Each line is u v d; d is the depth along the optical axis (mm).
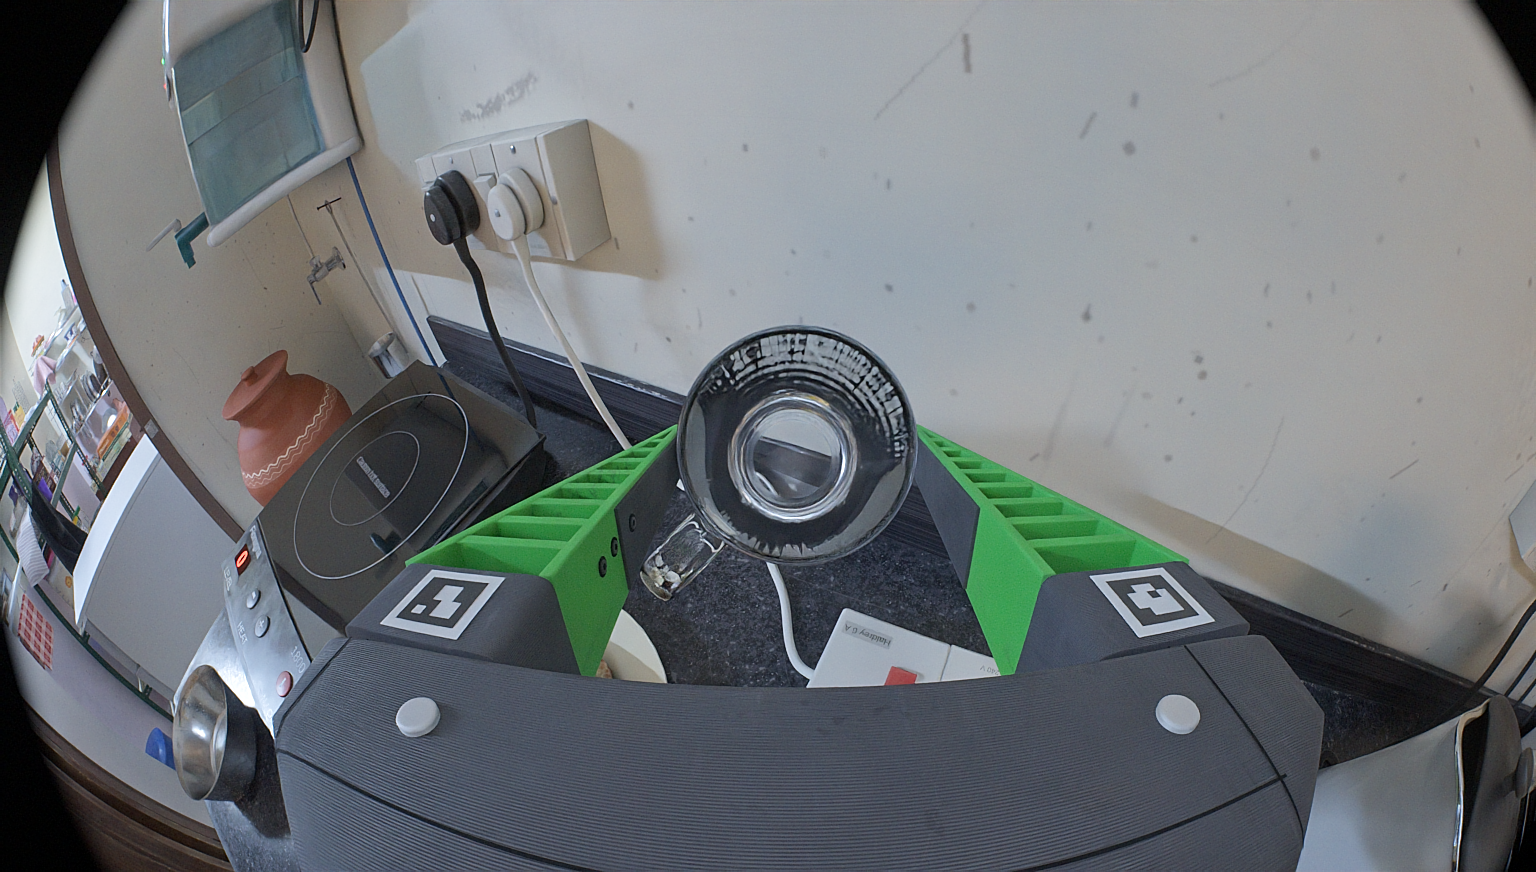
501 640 66
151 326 328
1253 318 160
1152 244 168
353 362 848
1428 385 107
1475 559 108
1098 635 66
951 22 144
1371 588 185
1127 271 183
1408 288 96
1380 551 169
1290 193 116
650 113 230
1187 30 100
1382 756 99
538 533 105
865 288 256
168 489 587
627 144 250
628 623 316
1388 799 71
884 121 189
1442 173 51
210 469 537
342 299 718
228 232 232
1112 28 116
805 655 321
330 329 765
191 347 440
